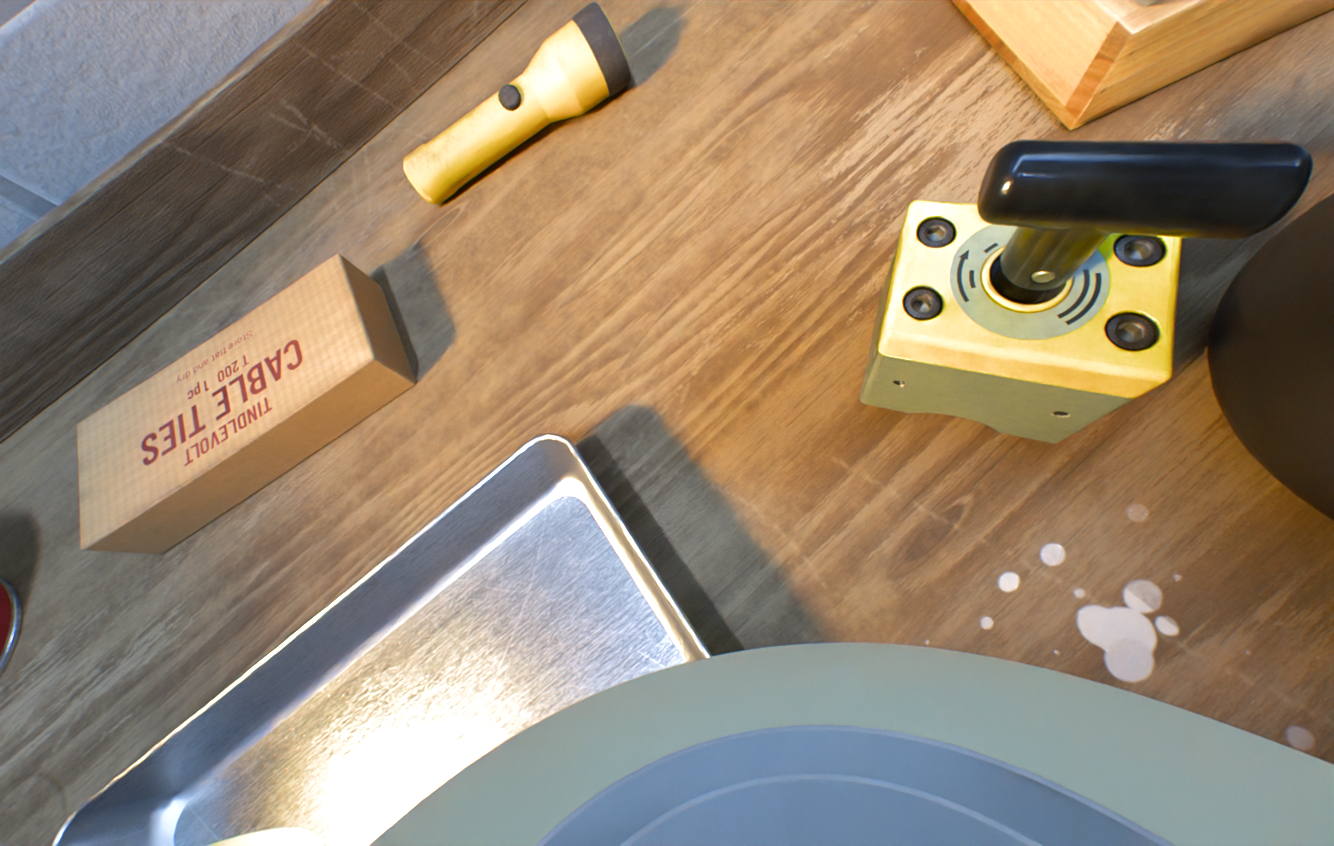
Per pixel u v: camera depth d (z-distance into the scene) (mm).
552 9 426
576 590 262
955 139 295
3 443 414
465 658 265
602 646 250
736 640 240
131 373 407
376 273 378
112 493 313
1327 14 266
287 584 310
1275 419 185
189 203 383
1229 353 200
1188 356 232
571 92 346
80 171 355
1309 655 194
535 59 345
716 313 297
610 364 304
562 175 363
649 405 289
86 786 300
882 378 228
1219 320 209
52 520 375
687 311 302
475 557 280
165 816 276
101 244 370
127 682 316
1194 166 134
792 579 242
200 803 276
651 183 340
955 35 318
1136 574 212
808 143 320
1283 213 132
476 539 278
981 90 301
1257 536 207
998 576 222
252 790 271
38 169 344
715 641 242
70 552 361
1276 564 203
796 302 287
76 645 334
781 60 347
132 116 352
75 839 254
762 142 329
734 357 286
